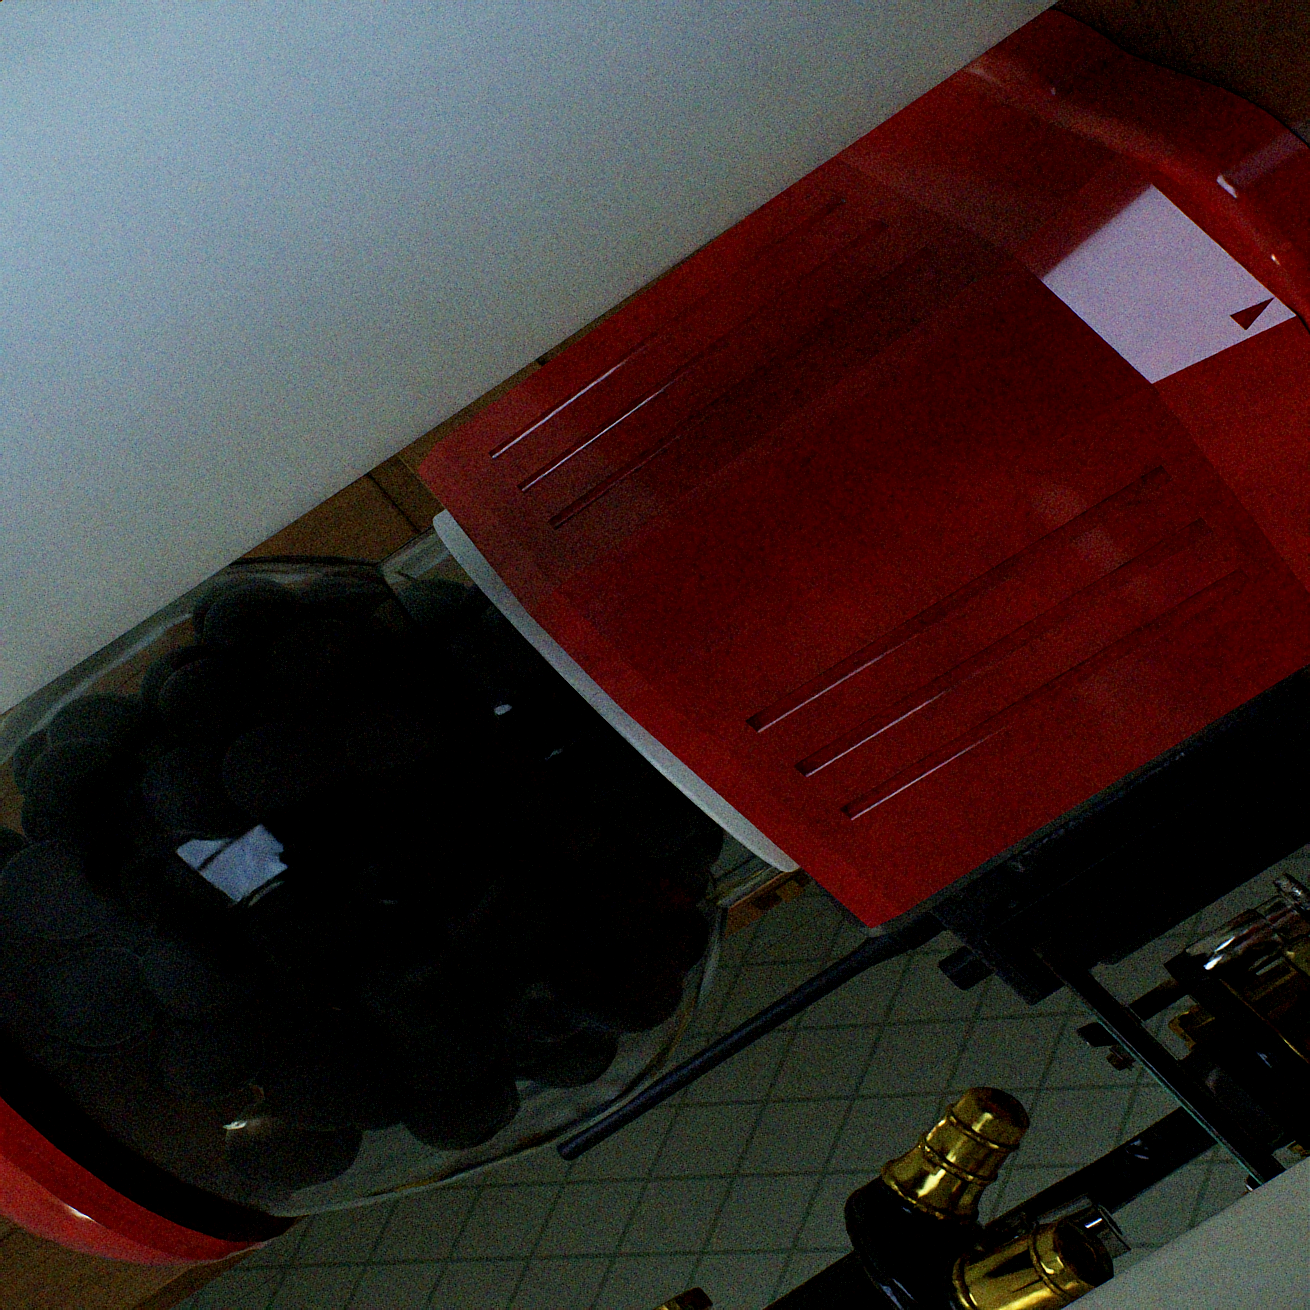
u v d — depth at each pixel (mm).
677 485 337
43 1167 350
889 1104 2872
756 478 332
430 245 247
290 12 238
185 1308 3119
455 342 258
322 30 238
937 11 254
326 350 250
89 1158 354
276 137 239
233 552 274
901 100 269
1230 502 342
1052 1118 2784
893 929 386
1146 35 322
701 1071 687
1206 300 321
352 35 238
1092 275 326
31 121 242
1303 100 294
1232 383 325
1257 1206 249
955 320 330
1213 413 329
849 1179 2845
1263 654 362
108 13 244
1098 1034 551
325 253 243
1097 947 663
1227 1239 247
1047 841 657
